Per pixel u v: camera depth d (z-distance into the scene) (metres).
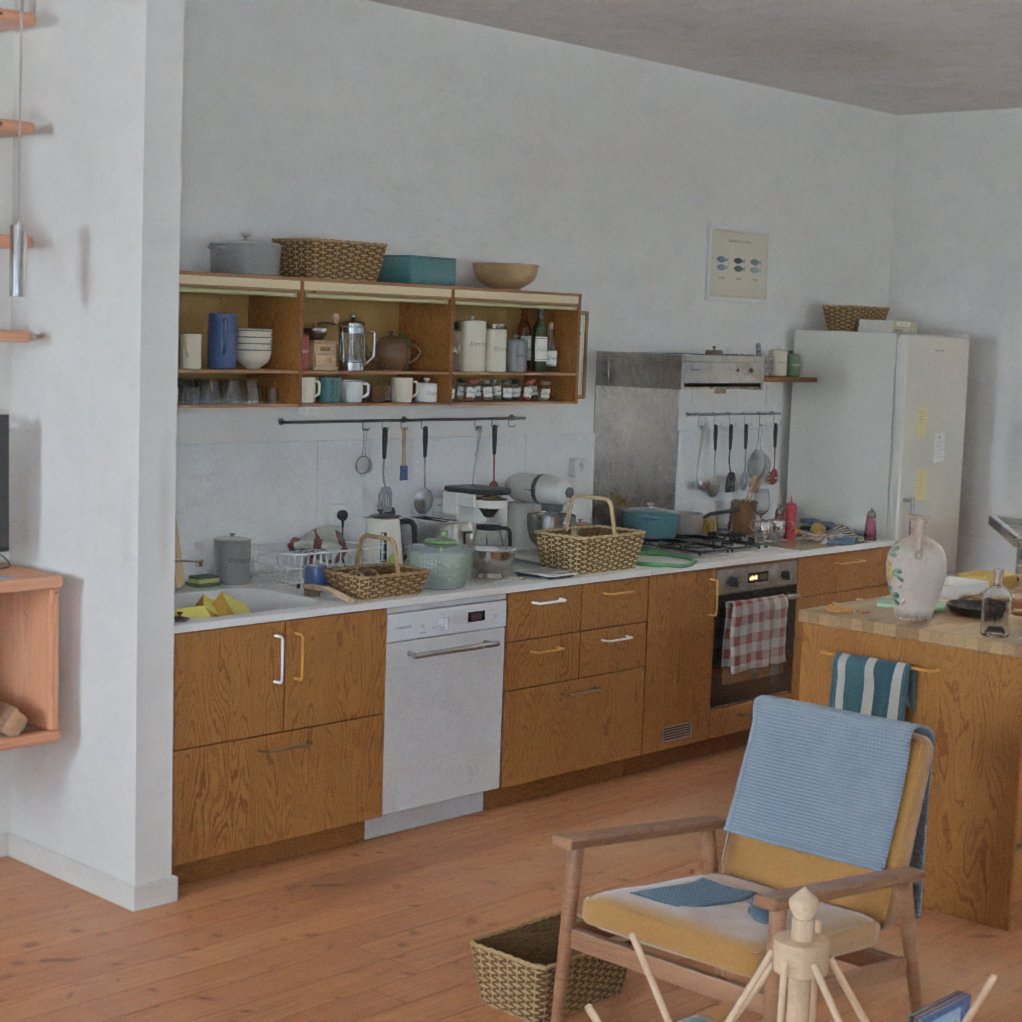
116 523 5.275
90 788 5.457
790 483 8.796
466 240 7.085
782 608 7.576
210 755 5.498
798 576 7.784
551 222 7.439
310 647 5.755
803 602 7.834
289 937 5.137
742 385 7.904
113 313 5.228
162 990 4.687
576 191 7.534
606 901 4.212
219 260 6.005
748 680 7.584
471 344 6.822
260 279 5.975
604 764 7.067
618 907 4.179
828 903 4.412
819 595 7.924
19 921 5.177
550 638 6.615
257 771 5.643
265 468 6.437
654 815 6.590
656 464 8.108
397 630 6.039
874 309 8.793
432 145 6.897
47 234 5.457
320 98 6.465
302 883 5.641
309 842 5.955
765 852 4.559
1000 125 8.915
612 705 6.924
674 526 7.676
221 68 6.130
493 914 5.407
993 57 7.326
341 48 6.513
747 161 8.396
